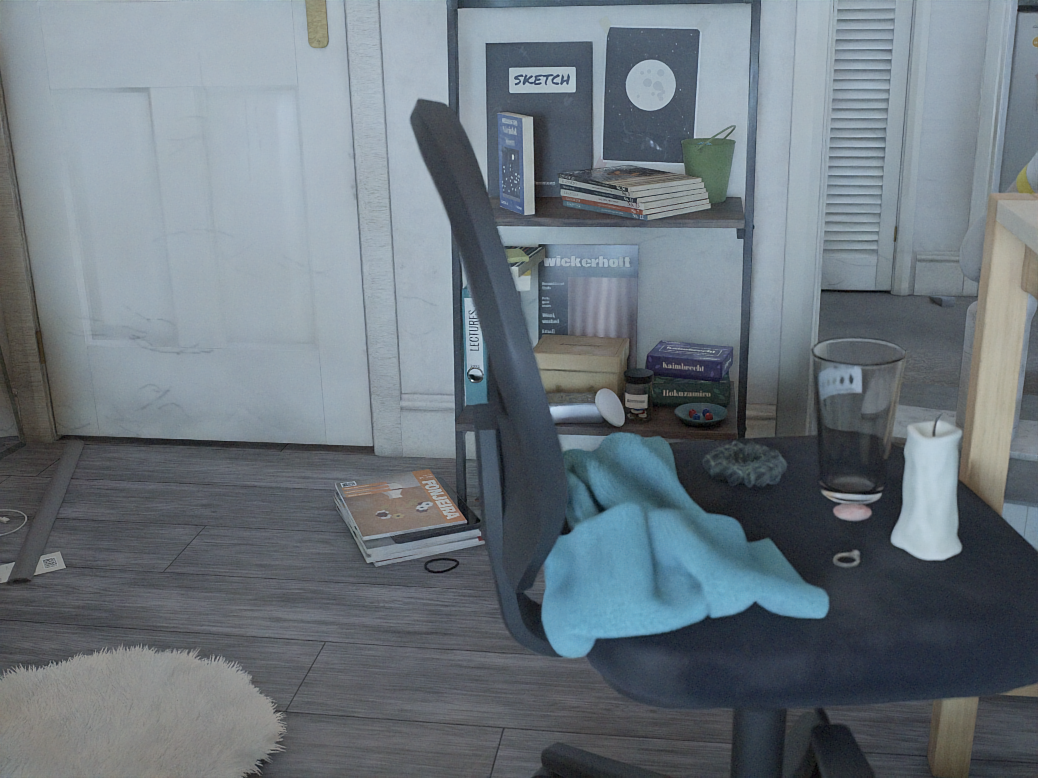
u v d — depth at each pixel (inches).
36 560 84.17
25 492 96.51
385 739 63.65
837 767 36.47
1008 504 63.45
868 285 151.40
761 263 92.64
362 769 61.21
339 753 62.54
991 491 54.10
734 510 44.83
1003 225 48.81
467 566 82.58
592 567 38.64
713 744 62.58
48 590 80.40
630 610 36.40
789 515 44.36
